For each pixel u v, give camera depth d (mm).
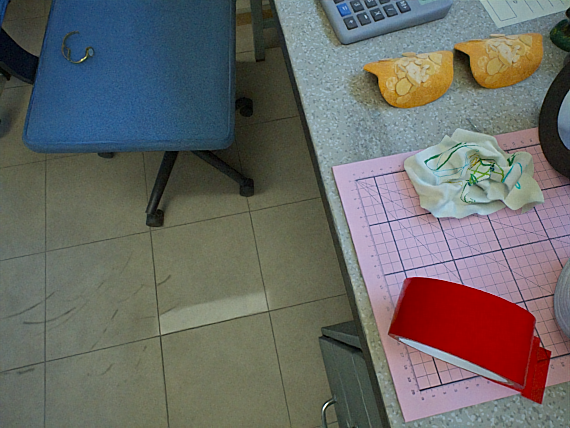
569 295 290
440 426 276
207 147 690
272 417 924
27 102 1221
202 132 676
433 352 281
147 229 1082
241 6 1250
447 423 277
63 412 920
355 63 389
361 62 389
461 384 283
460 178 330
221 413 925
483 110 372
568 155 322
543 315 302
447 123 366
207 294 1023
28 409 921
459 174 328
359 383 468
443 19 411
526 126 366
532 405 282
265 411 929
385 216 328
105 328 988
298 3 415
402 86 353
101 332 984
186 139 679
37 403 926
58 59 718
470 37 403
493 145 334
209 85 703
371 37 398
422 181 334
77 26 745
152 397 935
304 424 921
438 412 276
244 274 1044
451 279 310
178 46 735
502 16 414
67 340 976
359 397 484
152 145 678
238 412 927
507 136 358
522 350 212
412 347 285
